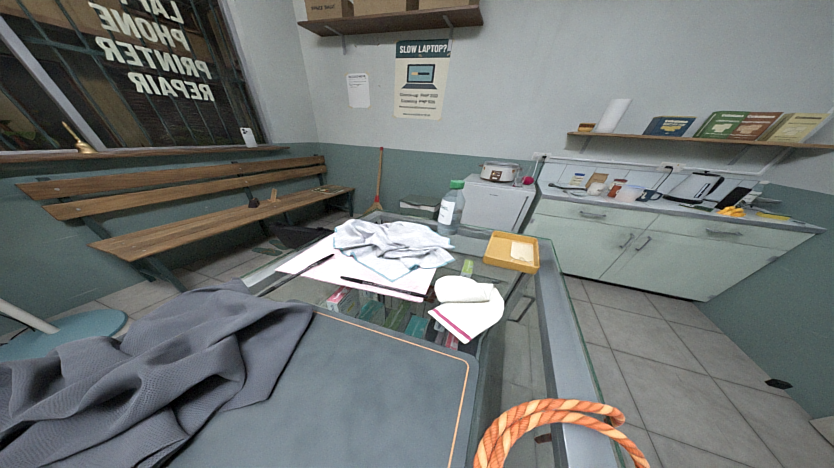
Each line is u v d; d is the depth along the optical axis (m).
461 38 1.472
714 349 1.188
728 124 1.215
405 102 1.817
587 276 1.619
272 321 0.265
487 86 1.576
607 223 1.359
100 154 1.063
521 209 1.470
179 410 0.186
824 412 0.884
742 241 1.185
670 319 1.375
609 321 1.330
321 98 2.038
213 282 1.447
